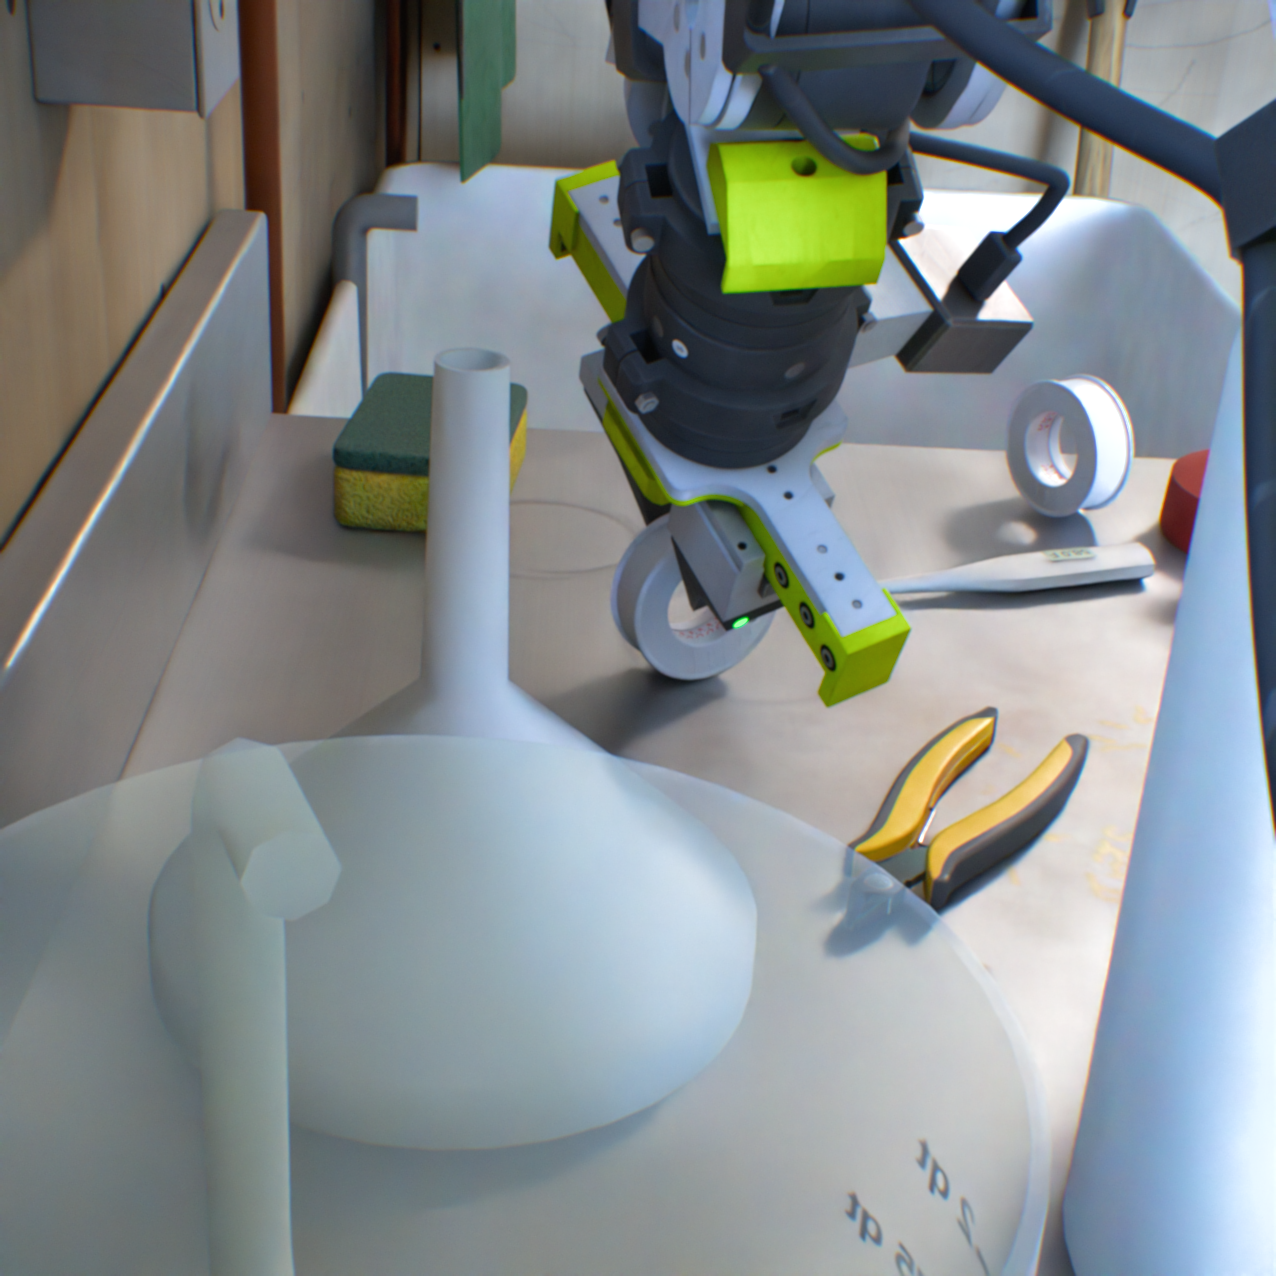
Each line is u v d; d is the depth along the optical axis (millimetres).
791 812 622
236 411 798
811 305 524
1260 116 226
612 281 632
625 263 627
